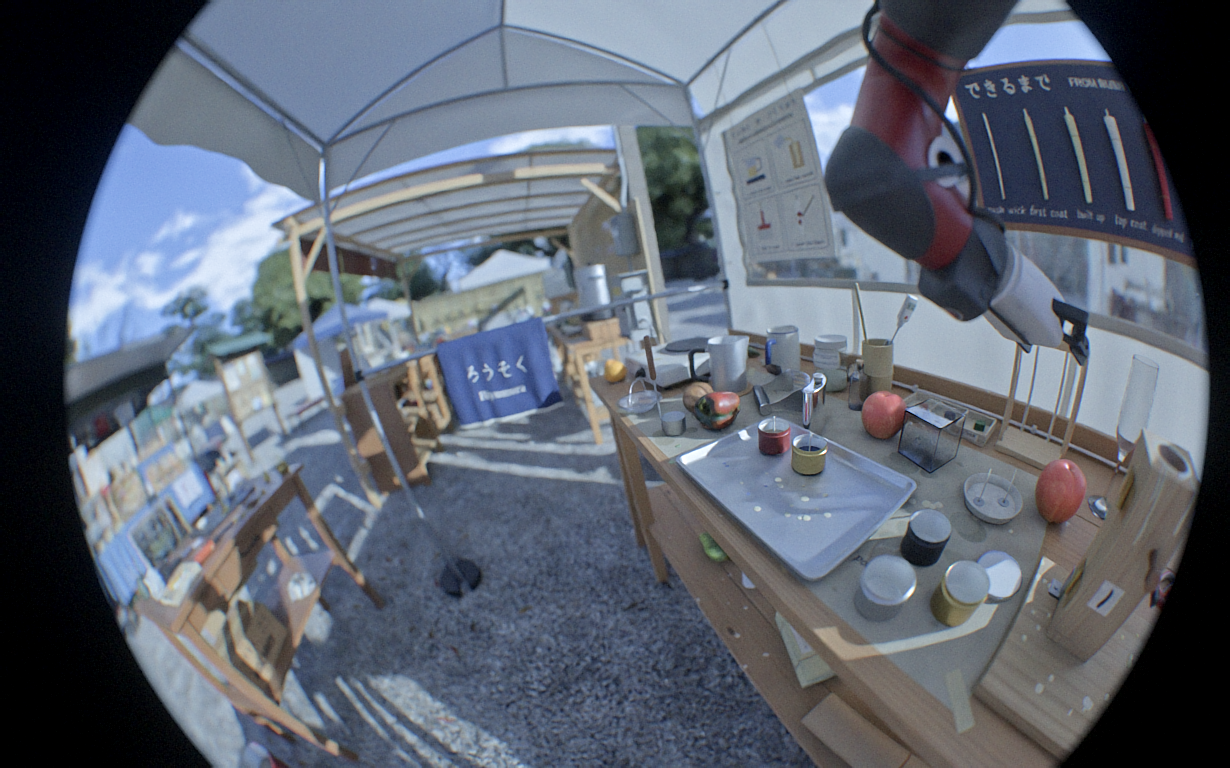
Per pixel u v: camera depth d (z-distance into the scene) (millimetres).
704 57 818
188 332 1129
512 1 581
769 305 1132
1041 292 128
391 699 585
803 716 372
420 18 425
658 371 855
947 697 91
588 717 642
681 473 513
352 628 850
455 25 564
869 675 151
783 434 488
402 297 26762
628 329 1604
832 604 235
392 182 1457
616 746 534
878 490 357
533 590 1170
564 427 2762
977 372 464
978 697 70
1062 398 260
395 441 1928
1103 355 151
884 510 321
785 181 826
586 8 632
